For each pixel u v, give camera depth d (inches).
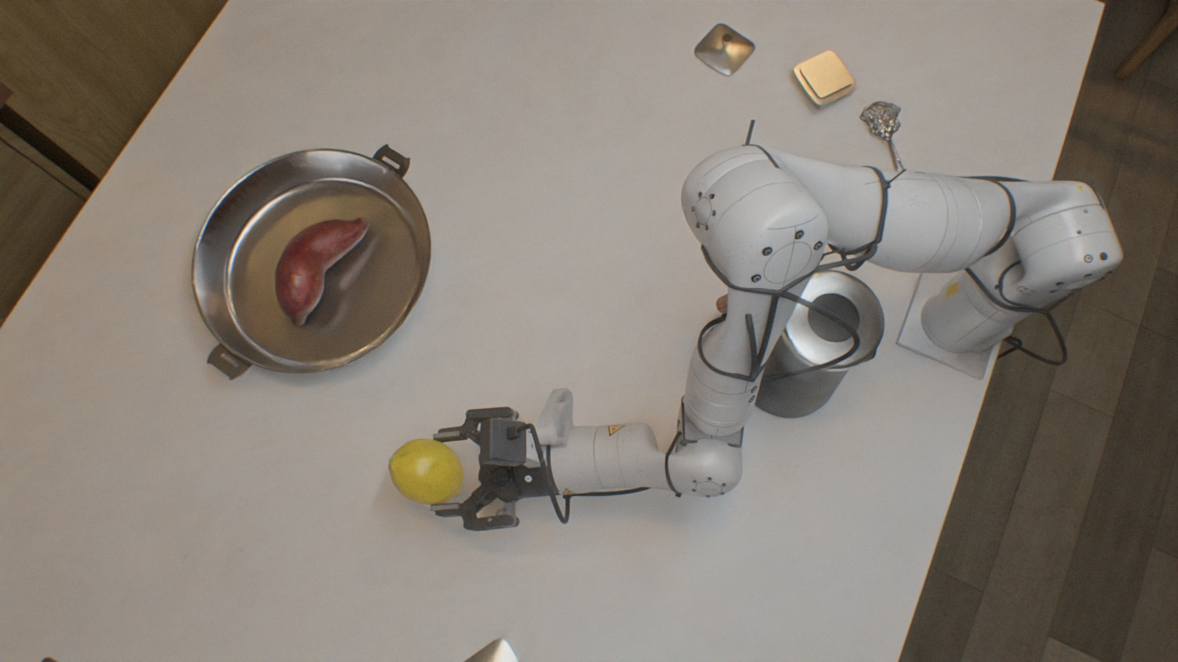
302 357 43.60
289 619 39.86
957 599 66.00
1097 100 79.99
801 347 34.18
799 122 48.02
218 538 41.04
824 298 34.78
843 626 39.60
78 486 41.86
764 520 41.16
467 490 41.71
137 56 63.81
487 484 36.10
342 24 50.32
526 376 43.49
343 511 41.42
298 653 39.38
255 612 39.96
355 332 44.00
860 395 43.06
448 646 39.45
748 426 42.61
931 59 49.29
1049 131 47.77
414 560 40.68
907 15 50.27
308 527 41.19
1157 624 65.24
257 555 40.79
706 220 24.50
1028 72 49.00
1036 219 32.38
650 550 40.76
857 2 50.57
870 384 43.24
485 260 45.51
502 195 46.70
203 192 46.91
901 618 39.69
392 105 48.54
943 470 41.84
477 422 38.10
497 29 50.11
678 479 33.07
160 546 40.93
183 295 45.00
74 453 42.38
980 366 43.09
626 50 49.59
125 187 47.05
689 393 30.80
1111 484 68.68
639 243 45.75
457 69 49.26
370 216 46.06
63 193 63.87
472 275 45.24
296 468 42.09
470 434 37.39
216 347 41.77
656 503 41.45
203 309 42.24
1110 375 71.55
